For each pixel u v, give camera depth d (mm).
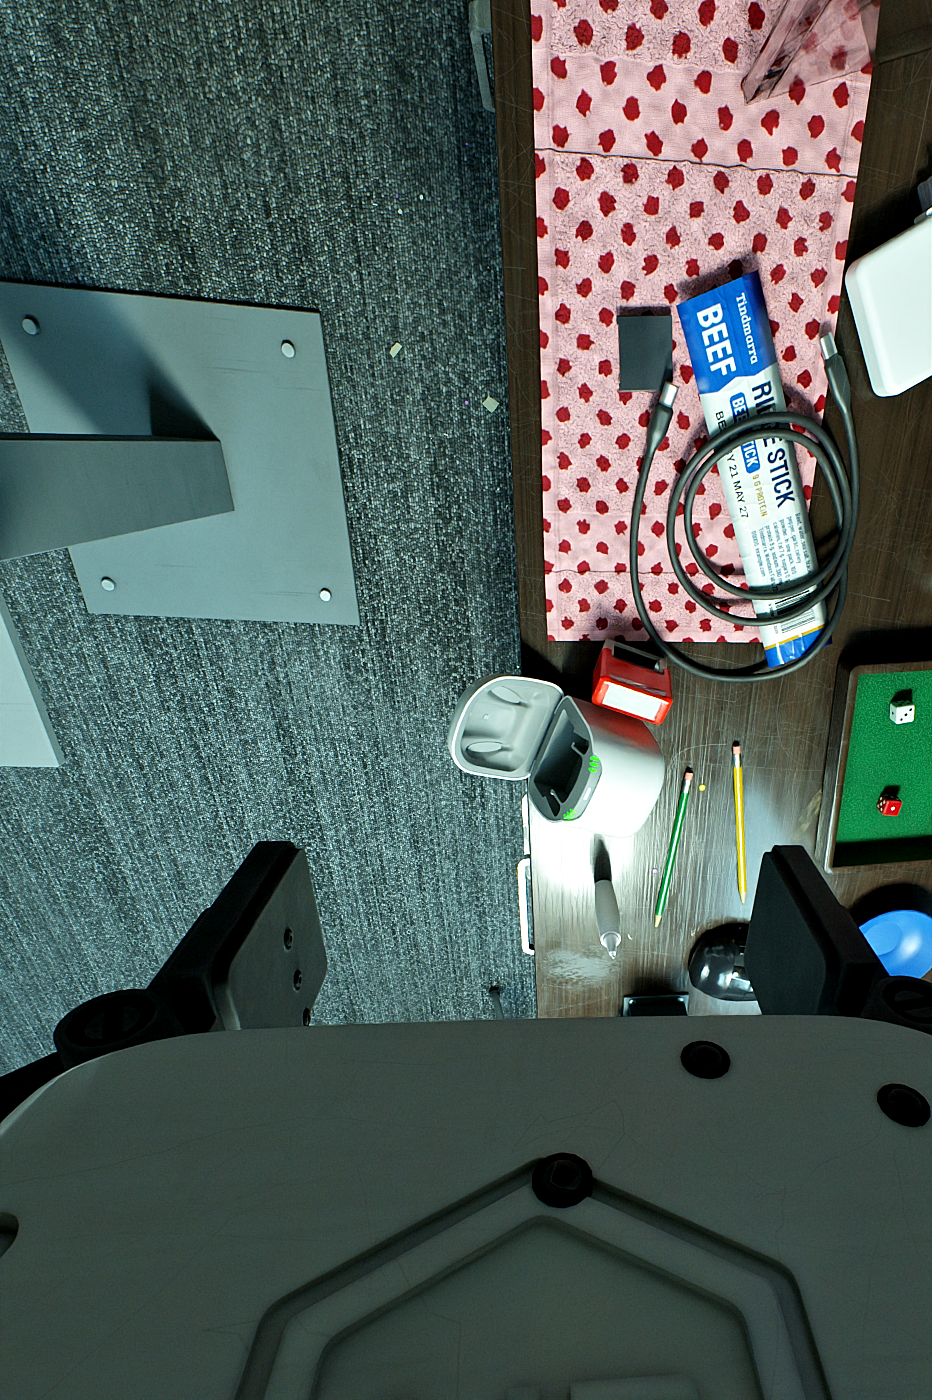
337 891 1567
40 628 1227
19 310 999
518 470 494
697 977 725
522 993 1780
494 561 1249
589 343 457
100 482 805
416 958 1687
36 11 866
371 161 967
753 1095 67
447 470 1168
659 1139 62
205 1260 51
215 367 1056
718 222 432
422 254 1023
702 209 428
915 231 426
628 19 384
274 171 962
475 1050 69
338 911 1594
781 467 492
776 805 659
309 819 1469
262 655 1289
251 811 1446
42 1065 89
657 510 513
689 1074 69
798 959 120
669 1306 51
